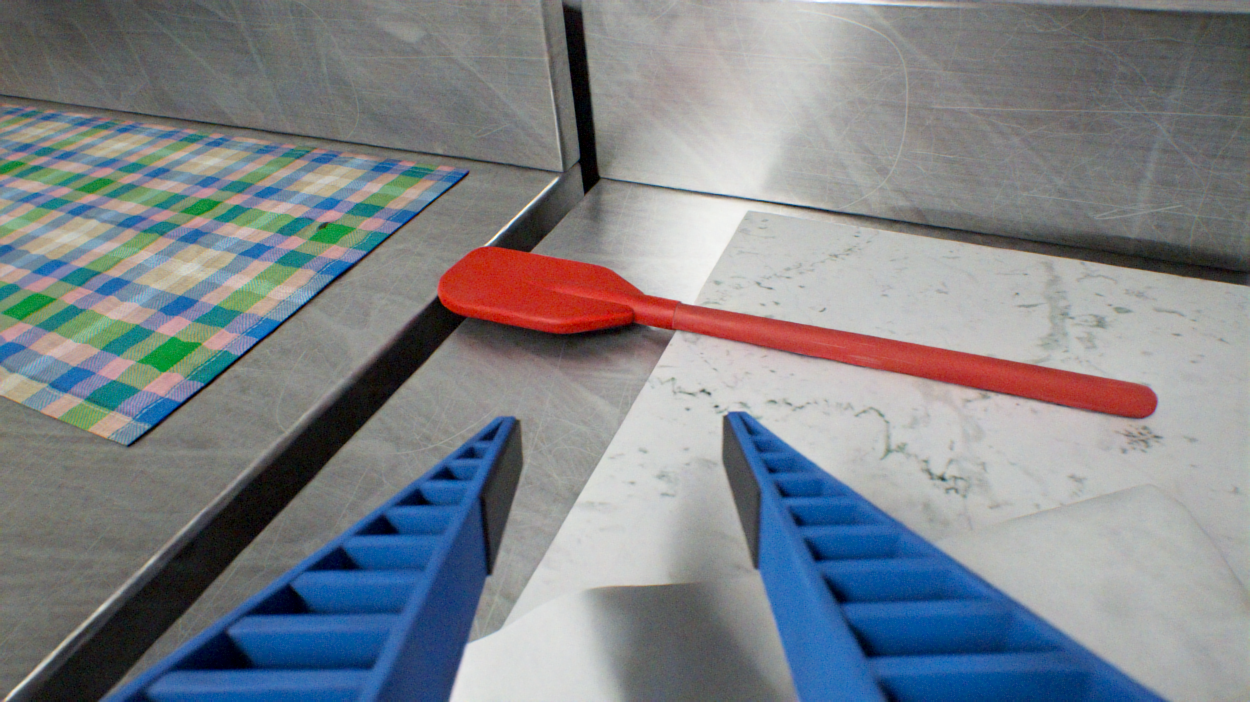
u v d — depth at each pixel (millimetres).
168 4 431
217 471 229
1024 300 266
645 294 291
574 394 247
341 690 64
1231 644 148
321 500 217
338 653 73
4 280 336
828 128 308
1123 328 250
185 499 221
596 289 271
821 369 244
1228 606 152
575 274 286
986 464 206
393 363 283
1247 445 205
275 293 310
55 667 181
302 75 422
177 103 491
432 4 352
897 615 72
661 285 296
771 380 241
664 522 198
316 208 373
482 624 181
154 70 478
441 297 278
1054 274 278
